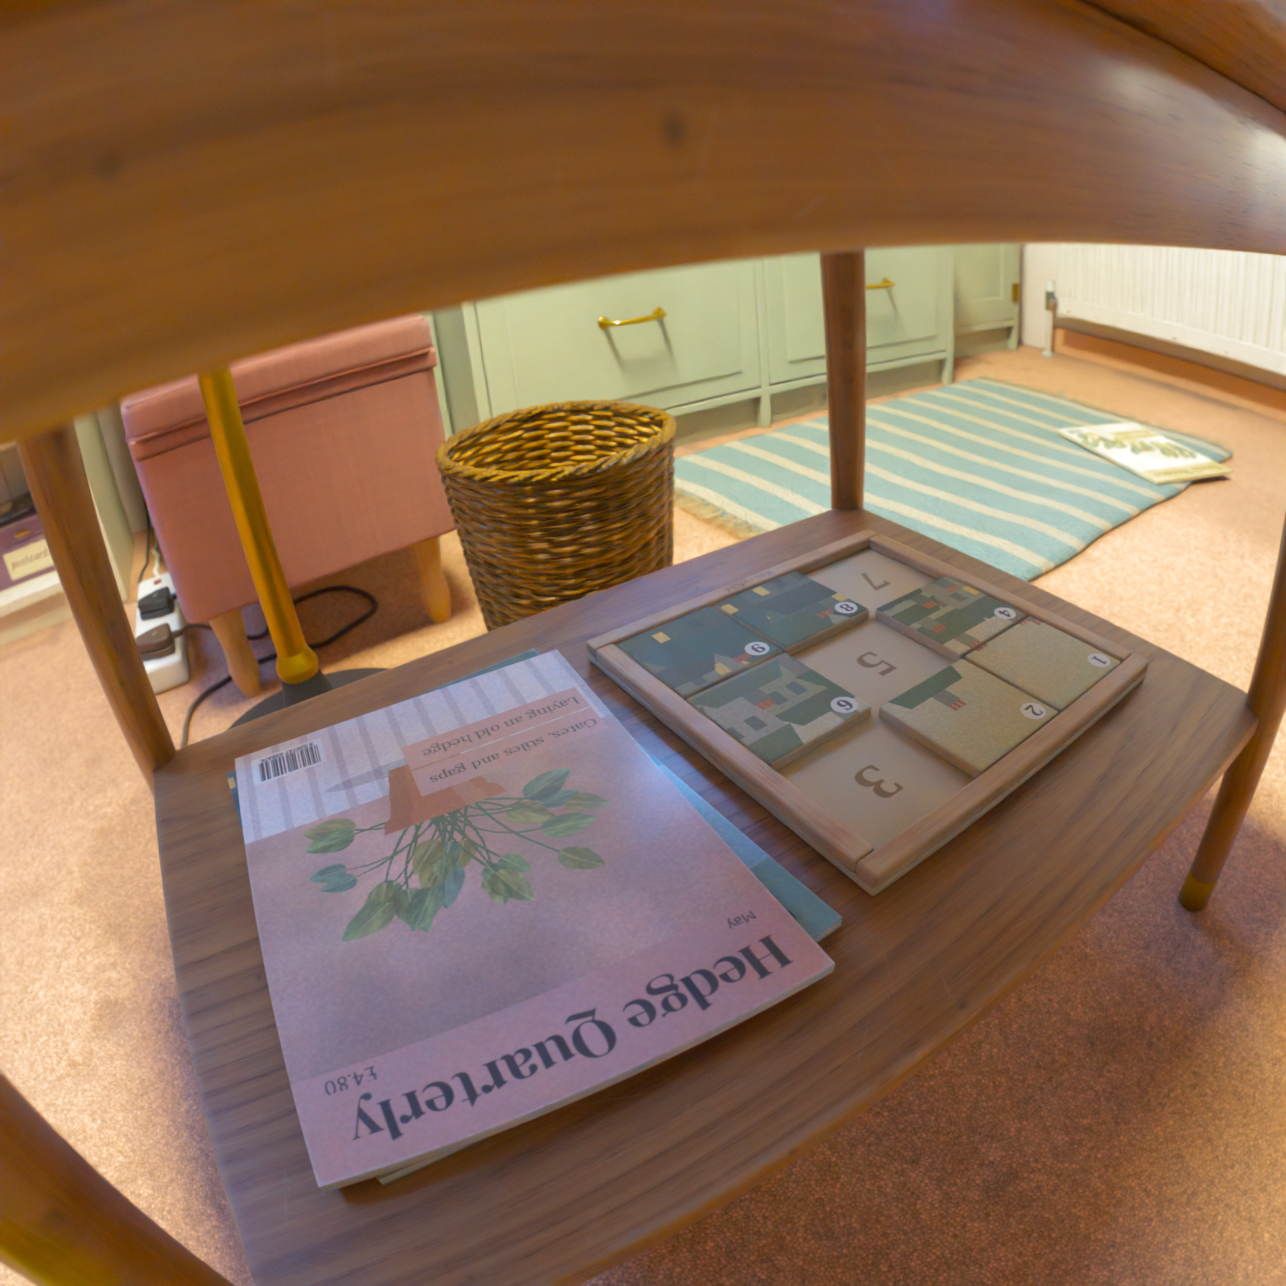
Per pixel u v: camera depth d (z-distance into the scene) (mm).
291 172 68
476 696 469
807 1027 278
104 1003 480
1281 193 189
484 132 77
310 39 63
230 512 727
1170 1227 286
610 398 1280
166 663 852
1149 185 143
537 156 81
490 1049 269
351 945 314
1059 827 346
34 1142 90
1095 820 346
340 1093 251
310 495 769
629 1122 250
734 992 284
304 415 734
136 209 61
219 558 737
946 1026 268
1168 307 1525
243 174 66
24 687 904
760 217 99
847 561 585
